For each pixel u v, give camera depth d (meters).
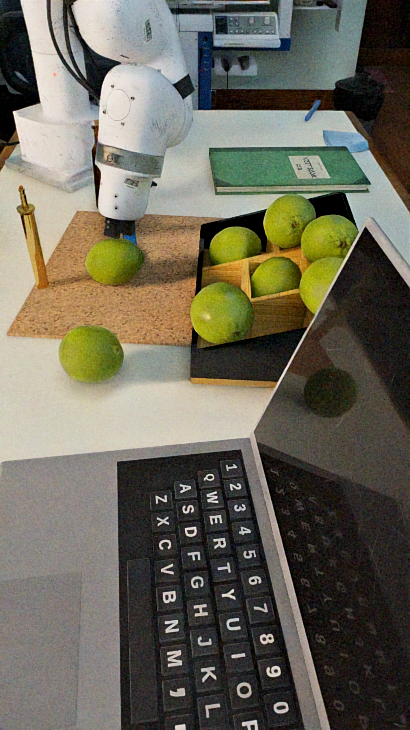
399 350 0.322
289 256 0.655
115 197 0.629
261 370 0.556
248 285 0.621
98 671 0.360
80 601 0.394
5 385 0.580
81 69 0.897
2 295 0.701
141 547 0.426
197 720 0.340
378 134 3.305
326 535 0.363
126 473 0.478
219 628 0.381
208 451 0.497
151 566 0.414
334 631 0.339
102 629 0.380
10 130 3.270
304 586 0.379
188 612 0.388
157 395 0.572
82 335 0.542
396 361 0.323
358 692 0.309
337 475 0.362
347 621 0.328
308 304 0.523
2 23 2.210
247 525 0.440
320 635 0.352
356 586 0.325
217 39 2.785
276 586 0.404
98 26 0.577
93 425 0.540
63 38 0.851
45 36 0.843
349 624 0.326
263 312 0.605
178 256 0.769
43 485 0.467
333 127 1.181
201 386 0.583
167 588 0.400
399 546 0.296
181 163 1.025
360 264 0.376
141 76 0.584
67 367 0.552
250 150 1.034
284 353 0.540
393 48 4.406
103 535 0.433
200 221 0.847
